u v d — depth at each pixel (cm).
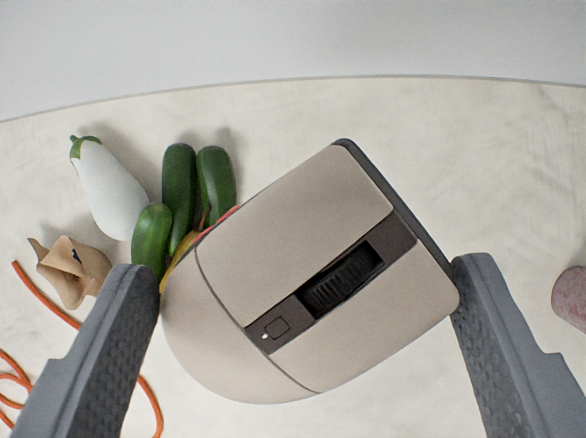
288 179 9.4
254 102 46.2
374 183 9.3
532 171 45.9
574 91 43.9
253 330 9.8
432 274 9.2
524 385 6.9
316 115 46.2
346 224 9.1
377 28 28.9
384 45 33.4
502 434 7.1
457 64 39.3
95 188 41.8
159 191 48.4
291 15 25.8
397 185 47.1
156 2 21.3
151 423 54.2
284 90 45.8
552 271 47.9
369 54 36.5
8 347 53.7
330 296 9.1
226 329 10.1
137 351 10.4
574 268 46.7
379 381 51.3
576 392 6.4
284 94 45.9
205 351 10.7
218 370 10.8
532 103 44.5
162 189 44.3
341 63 39.8
